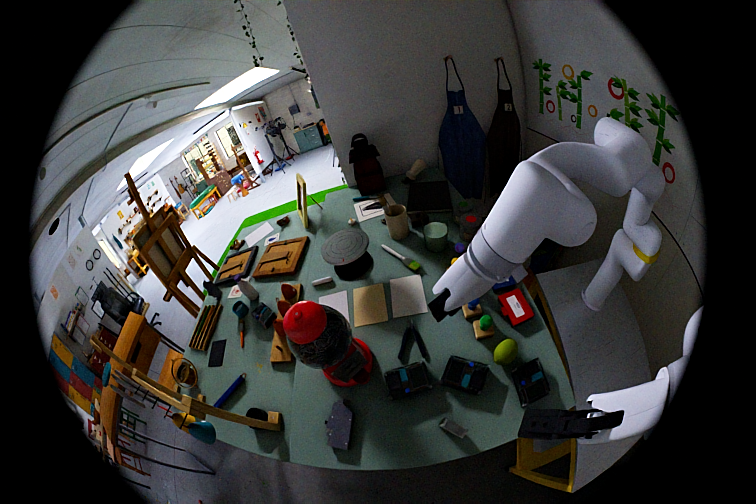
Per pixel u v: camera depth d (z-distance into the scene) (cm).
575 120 60.5
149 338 76.3
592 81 34.4
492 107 102.5
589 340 38.6
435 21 68.1
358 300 69.1
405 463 30.1
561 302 53.2
